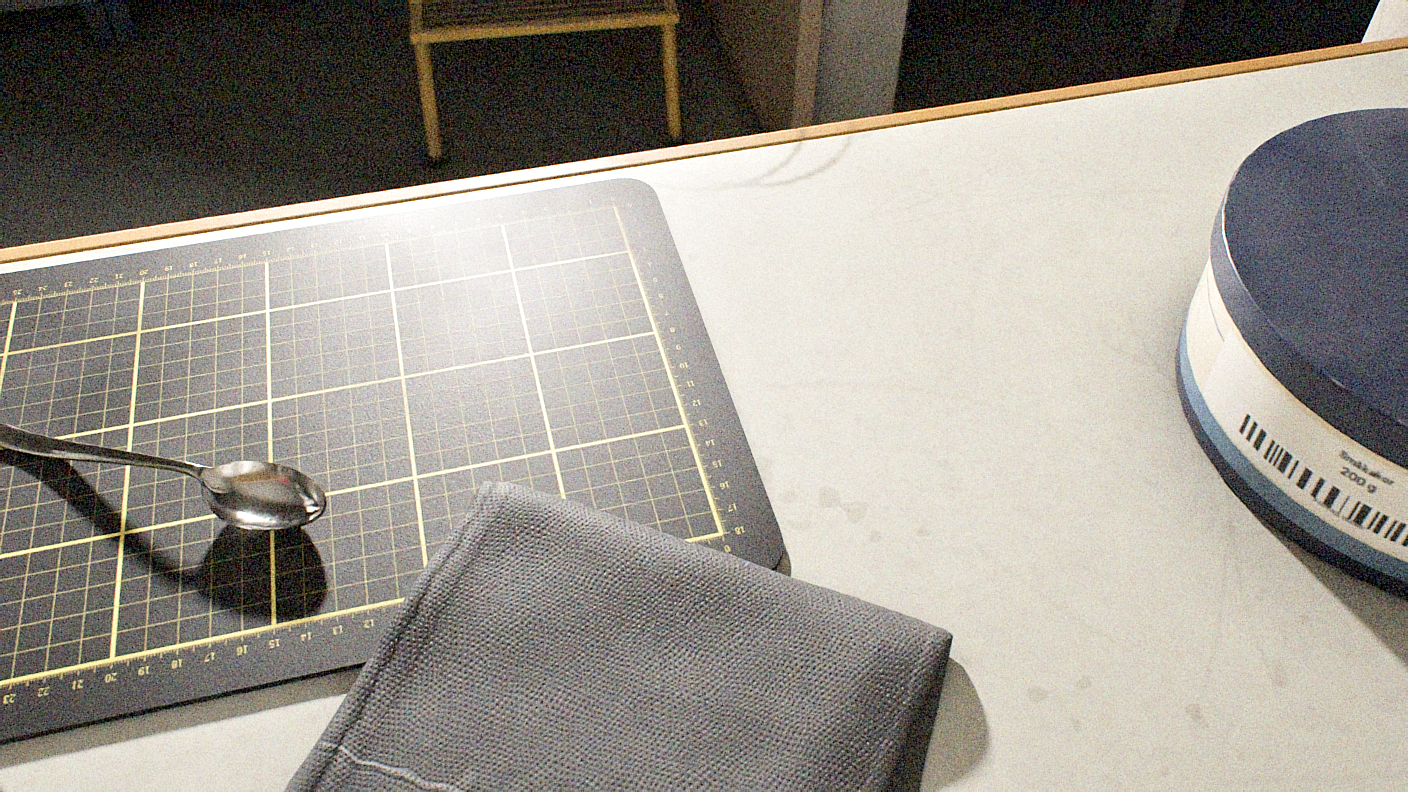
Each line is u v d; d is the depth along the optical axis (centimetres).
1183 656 39.6
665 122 212.9
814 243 53.5
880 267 52.4
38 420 46.1
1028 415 46.6
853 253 53.0
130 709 38.0
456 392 47.1
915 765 36.7
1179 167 57.1
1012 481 44.5
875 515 43.4
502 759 36.2
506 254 52.5
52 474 44.3
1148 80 62.0
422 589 39.5
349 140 209.4
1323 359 38.5
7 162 205.2
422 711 37.3
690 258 52.8
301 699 38.5
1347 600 41.0
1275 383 40.5
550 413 46.3
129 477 44.2
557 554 40.8
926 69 224.1
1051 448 45.5
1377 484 38.7
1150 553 42.3
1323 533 41.2
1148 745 37.5
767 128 206.4
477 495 42.4
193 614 40.3
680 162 57.4
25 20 235.8
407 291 51.0
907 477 44.6
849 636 38.9
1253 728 37.8
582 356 48.4
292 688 38.8
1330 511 40.5
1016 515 43.4
